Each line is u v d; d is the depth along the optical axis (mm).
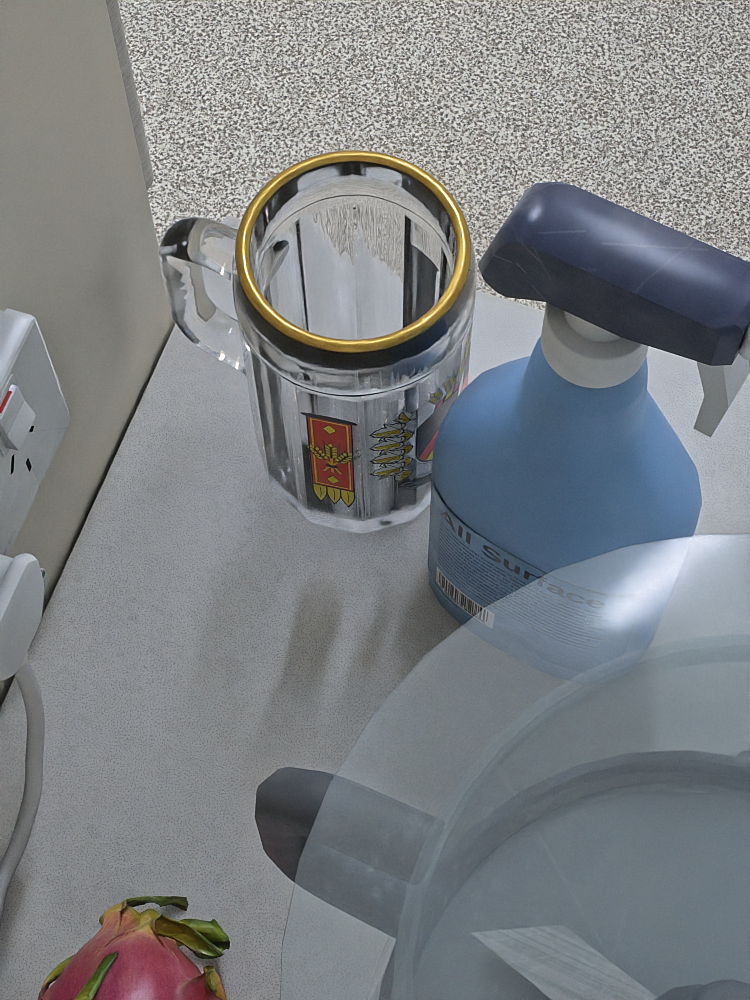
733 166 1921
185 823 728
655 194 1907
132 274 746
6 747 741
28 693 656
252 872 720
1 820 729
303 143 1936
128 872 720
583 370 549
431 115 1950
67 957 707
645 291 505
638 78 1967
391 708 747
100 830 727
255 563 773
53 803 732
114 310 738
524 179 1916
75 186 652
